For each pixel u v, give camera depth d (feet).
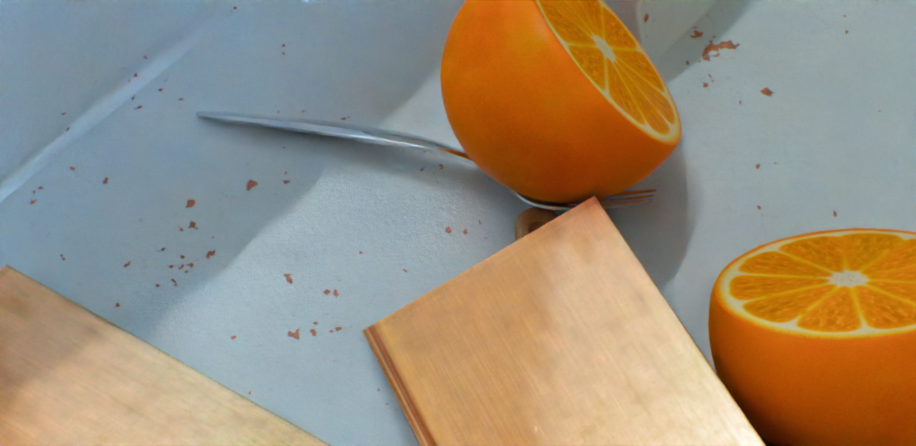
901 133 2.102
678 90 2.142
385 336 1.864
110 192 2.040
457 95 1.874
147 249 1.990
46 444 1.750
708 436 1.663
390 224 2.014
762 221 2.020
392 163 2.069
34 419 1.773
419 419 1.787
